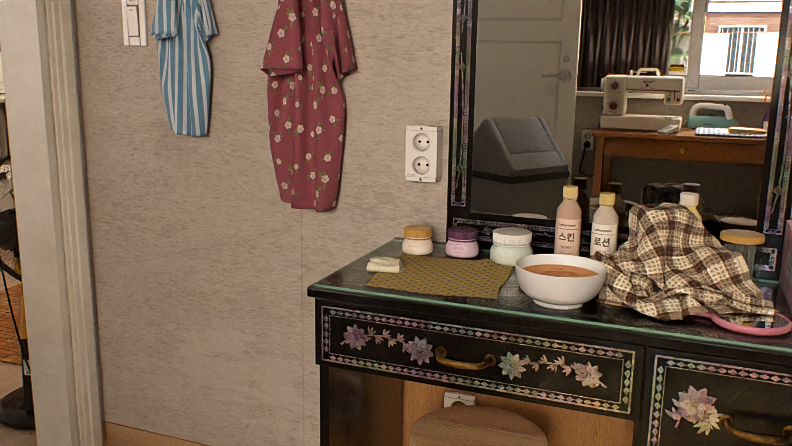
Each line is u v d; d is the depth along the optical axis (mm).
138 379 2171
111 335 2177
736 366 1145
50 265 2032
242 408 2053
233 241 1961
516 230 1552
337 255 1856
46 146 1958
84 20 2001
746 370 1140
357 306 1365
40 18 1900
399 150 1744
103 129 2047
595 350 1220
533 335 1253
